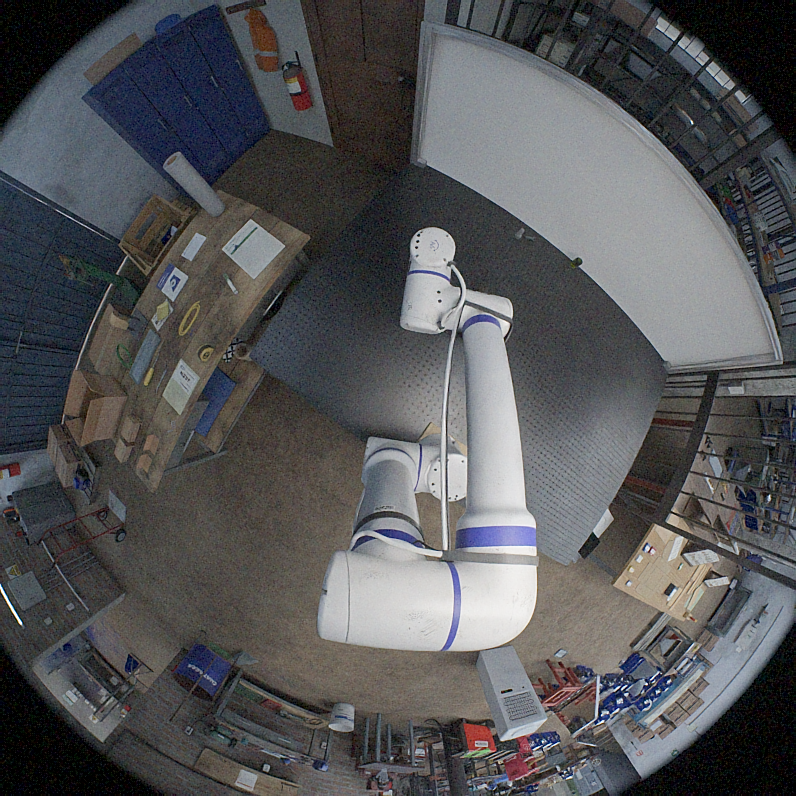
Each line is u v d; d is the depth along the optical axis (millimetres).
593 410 1096
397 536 344
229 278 1104
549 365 1101
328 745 1280
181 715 894
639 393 1096
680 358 969
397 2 405
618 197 628
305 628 1911
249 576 1924
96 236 1436
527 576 252
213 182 1987
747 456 1902
